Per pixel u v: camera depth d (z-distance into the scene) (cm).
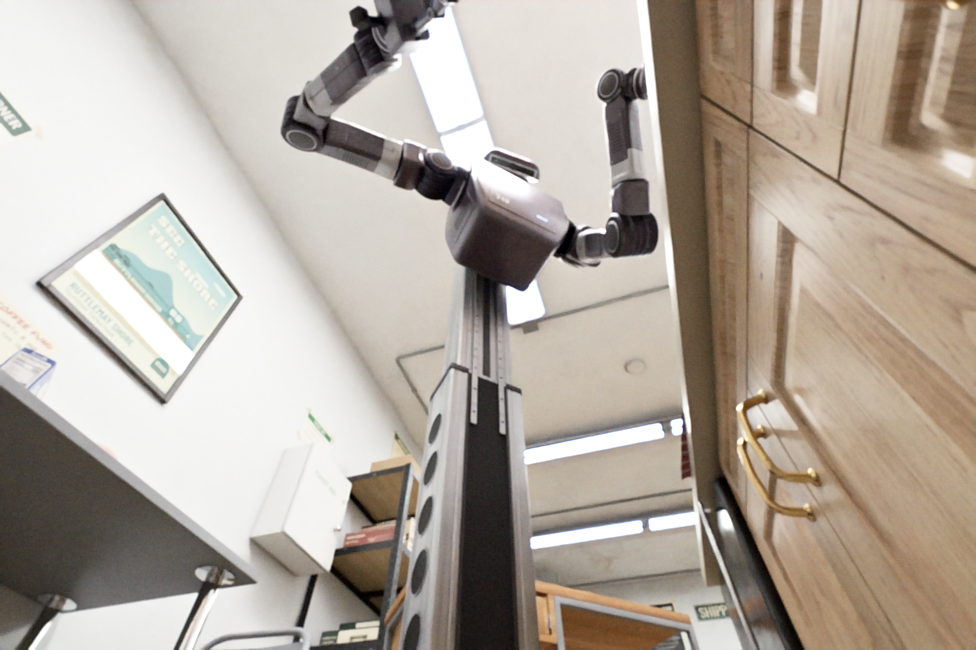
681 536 469.3
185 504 174.0
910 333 32.2
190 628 100.4
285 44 219.6
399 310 310.7
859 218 34.5
